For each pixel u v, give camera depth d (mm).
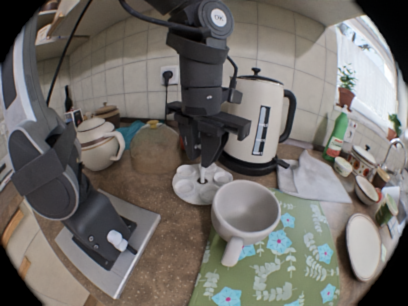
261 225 174
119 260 119
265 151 286
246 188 206
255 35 334
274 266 125
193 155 243
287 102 425
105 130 266
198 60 129
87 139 231
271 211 170
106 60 498
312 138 453
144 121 605
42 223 113
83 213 89
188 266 137
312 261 111
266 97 238
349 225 126
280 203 228
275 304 72
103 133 259
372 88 238
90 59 505
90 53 484
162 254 149
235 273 125
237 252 111
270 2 219
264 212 185
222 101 205
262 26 305
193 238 176
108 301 66
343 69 330
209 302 91
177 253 153
